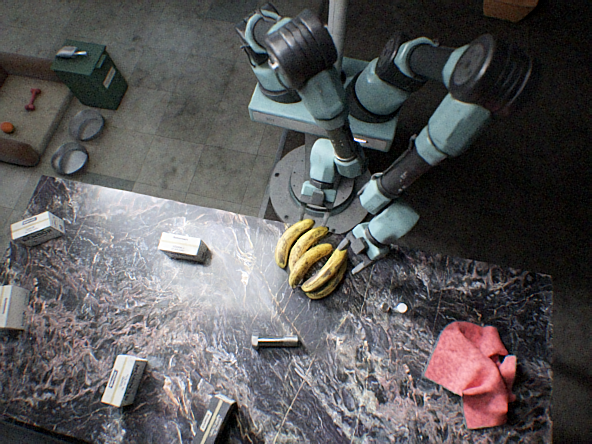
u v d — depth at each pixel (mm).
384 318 1079
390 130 1203
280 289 1118
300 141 2157
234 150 2153
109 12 2567
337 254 1076
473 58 619
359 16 2468
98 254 1176
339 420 993
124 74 2373
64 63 2015
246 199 2045
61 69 2002
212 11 2532
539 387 1001
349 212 1946
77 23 2544
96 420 1013
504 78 590
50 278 1154
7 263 1176
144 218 1212
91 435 1000
